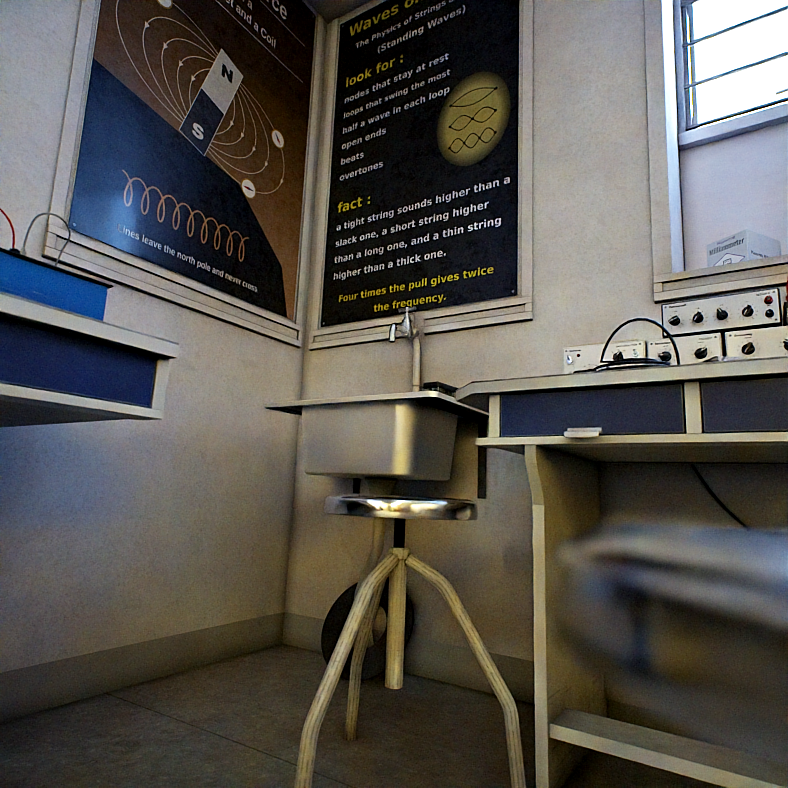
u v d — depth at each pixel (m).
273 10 2.086
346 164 2.155
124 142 1.543
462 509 0.983
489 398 1.112
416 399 1.396
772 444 0.889
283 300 2.024
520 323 1.654
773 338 1.121
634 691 0.132
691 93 1.875
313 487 1.964
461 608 1.024
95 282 0.888
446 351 1.773
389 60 2.129
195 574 1.644
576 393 1.023
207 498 1.696
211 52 1.824
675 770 0.896
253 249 1.917
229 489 1.768
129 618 1.470
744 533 0.278
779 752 0.101
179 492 1.616
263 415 1.910
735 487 1.297
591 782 1.058
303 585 1.911
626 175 1.564
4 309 0.715
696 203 1.734
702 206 1.723
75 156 1.432
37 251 1.340
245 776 1.021
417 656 1.641
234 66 1.903
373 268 1.990
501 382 1.085
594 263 1.567
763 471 1.274
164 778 1.006
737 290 1.363
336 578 1.843
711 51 1.874
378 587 1.129
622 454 1.213
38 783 0.980
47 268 0.830
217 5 1.860
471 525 1.623
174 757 1.083
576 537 0.198
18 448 1.278
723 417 0.892
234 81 1.898
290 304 2.053
